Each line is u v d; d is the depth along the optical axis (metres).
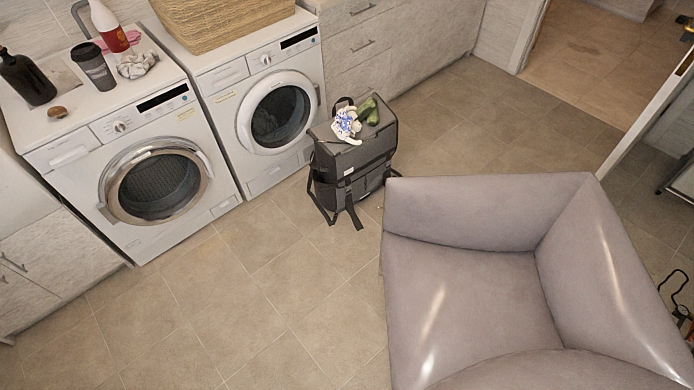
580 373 0.815
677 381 0.792
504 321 1.093
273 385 1.449
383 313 1.616
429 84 2.621
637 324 0.879
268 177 1.991
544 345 1.066
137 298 1.690
